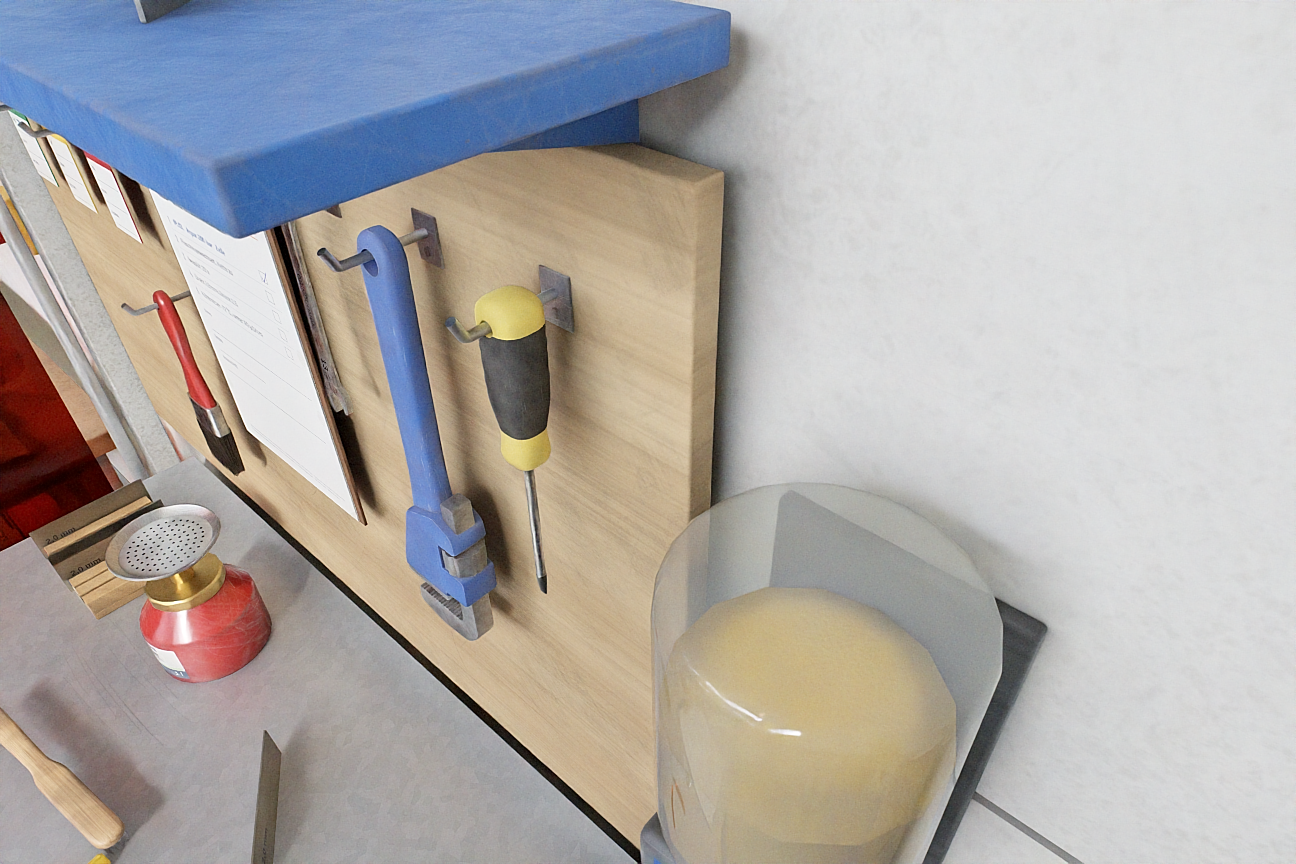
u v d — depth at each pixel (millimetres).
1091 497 327
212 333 795
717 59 309
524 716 794
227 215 199
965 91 285
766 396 422
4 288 2012
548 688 714
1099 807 405
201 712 988
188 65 254
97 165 791
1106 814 404
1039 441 331
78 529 1183
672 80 295
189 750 949
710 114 361
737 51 337
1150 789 378
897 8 287
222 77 244
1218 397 278
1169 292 272
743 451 455
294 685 1016
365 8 313
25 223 1115
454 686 1057
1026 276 302
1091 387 306
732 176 370
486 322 399
